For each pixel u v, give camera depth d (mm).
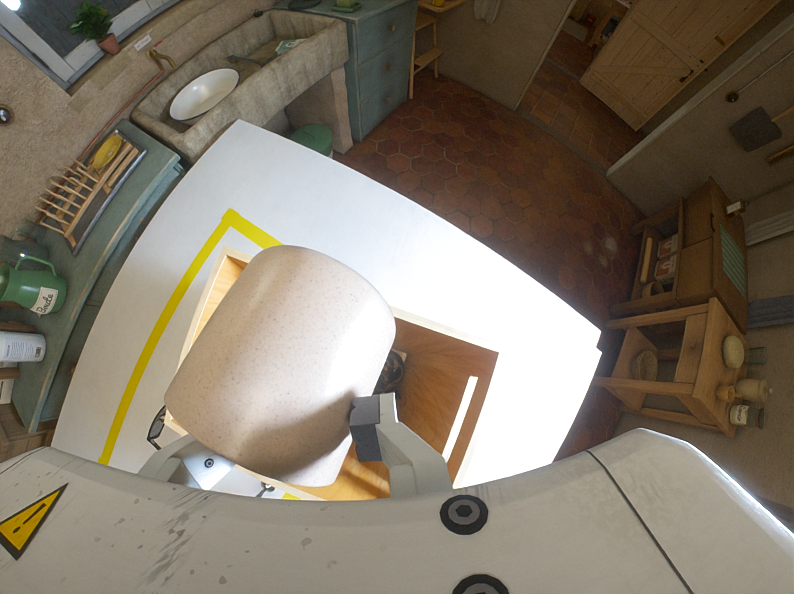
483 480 498
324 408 77
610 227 1622
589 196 1662
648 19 1008
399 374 470
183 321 528
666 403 1055
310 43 707
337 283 89
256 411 65
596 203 1655
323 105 1213
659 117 1687
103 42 381
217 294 234
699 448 710
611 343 1443
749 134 610
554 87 1944
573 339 571
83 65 399
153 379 494
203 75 717
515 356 556
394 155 1605
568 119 1839
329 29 722
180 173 658
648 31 1083
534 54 1246
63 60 335
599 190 1687
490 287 584
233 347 71
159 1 455
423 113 1705
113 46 417
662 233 1667
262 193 601
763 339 608
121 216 528
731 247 759
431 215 610
